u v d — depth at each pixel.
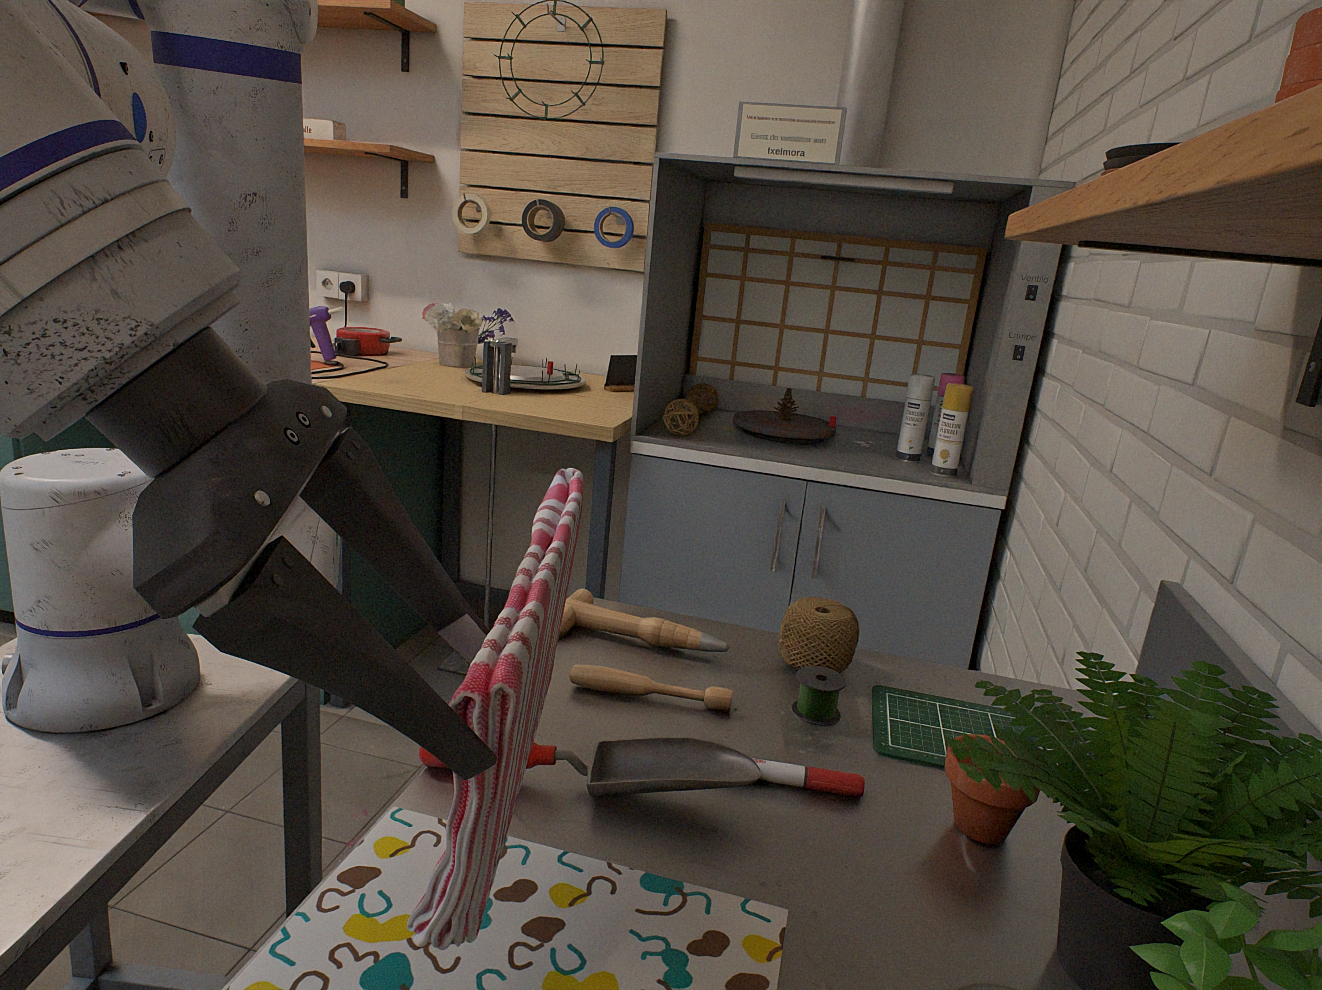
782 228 2.291
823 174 1.784
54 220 0.250
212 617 0.270
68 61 0.306
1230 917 0.363
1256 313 0.827
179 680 1.024
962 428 1.859
